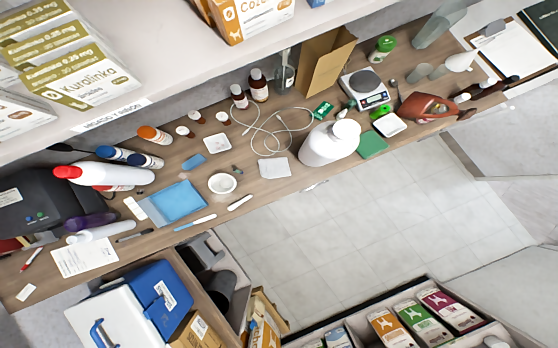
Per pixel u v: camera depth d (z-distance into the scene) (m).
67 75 0.175
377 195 1.490
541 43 0.641
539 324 0.976
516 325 1.011
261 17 0.207
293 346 1.316
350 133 0.318
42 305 0.650
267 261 1.463
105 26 0.228
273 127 0.607
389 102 0.610
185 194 0.584
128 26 0.228
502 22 0.627
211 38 0.227
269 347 1.094
